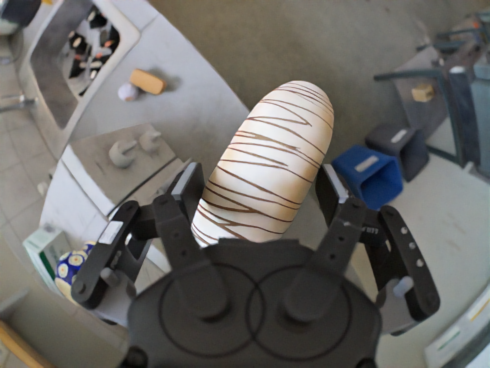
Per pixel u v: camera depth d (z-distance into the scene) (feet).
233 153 0.367
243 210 0.357
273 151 0.325
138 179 0.919
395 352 1.248
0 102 0.799
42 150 1.388
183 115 1.390
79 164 0.626
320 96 0.335
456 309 0.957
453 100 1.650
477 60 0.822
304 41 3.466
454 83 1.462
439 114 3.105
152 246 0.759
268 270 0.195
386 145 3.309
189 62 1.234
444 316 1.055
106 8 0.956
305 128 0.315
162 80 1.201
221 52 3.651
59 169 0.630
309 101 0.326
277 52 3.615
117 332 1.157
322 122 0.322
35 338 0.467
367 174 3.106
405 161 3.521
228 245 0.227
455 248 1.546
